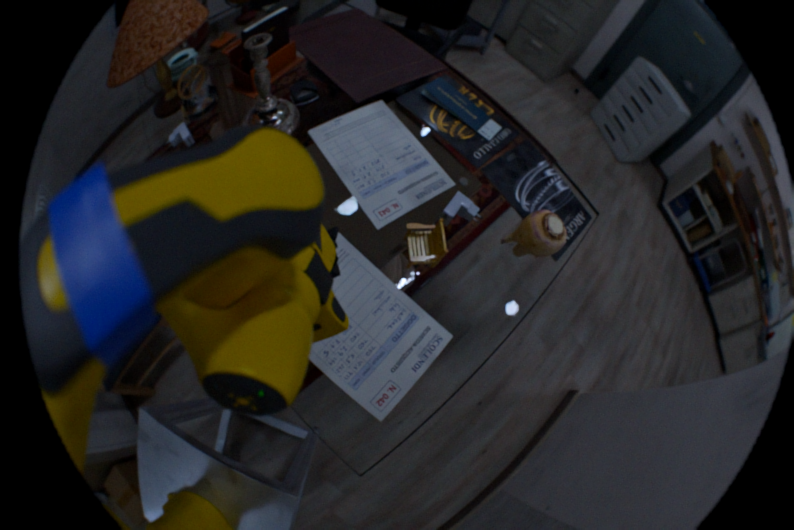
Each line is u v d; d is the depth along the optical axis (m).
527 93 2.066
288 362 0.212
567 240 0.725
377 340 0.573
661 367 1.585
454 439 1.236
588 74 2.258
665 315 1.727
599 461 0.791
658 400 0.770
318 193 0.198
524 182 0.751
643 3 1.132
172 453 0.389
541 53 1.984
